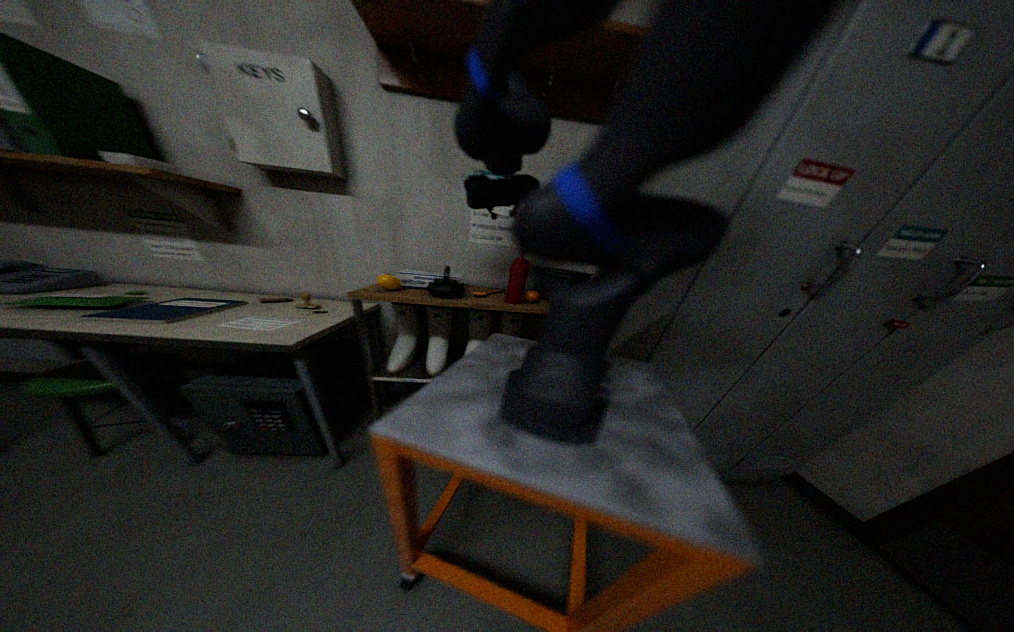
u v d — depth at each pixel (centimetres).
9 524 66.7
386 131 74.1
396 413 33.1
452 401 36.9
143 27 61.4
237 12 60.8
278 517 74.7
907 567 76.3
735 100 16.2
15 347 57.2
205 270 94.1
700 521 23.1
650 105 17.5
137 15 60.4
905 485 78.5
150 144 73.6
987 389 67.8
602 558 73.0
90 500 74.0
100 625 52.1
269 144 68.8
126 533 67.4
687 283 55.3
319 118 66.3
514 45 28.7
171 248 89.3
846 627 63.7
